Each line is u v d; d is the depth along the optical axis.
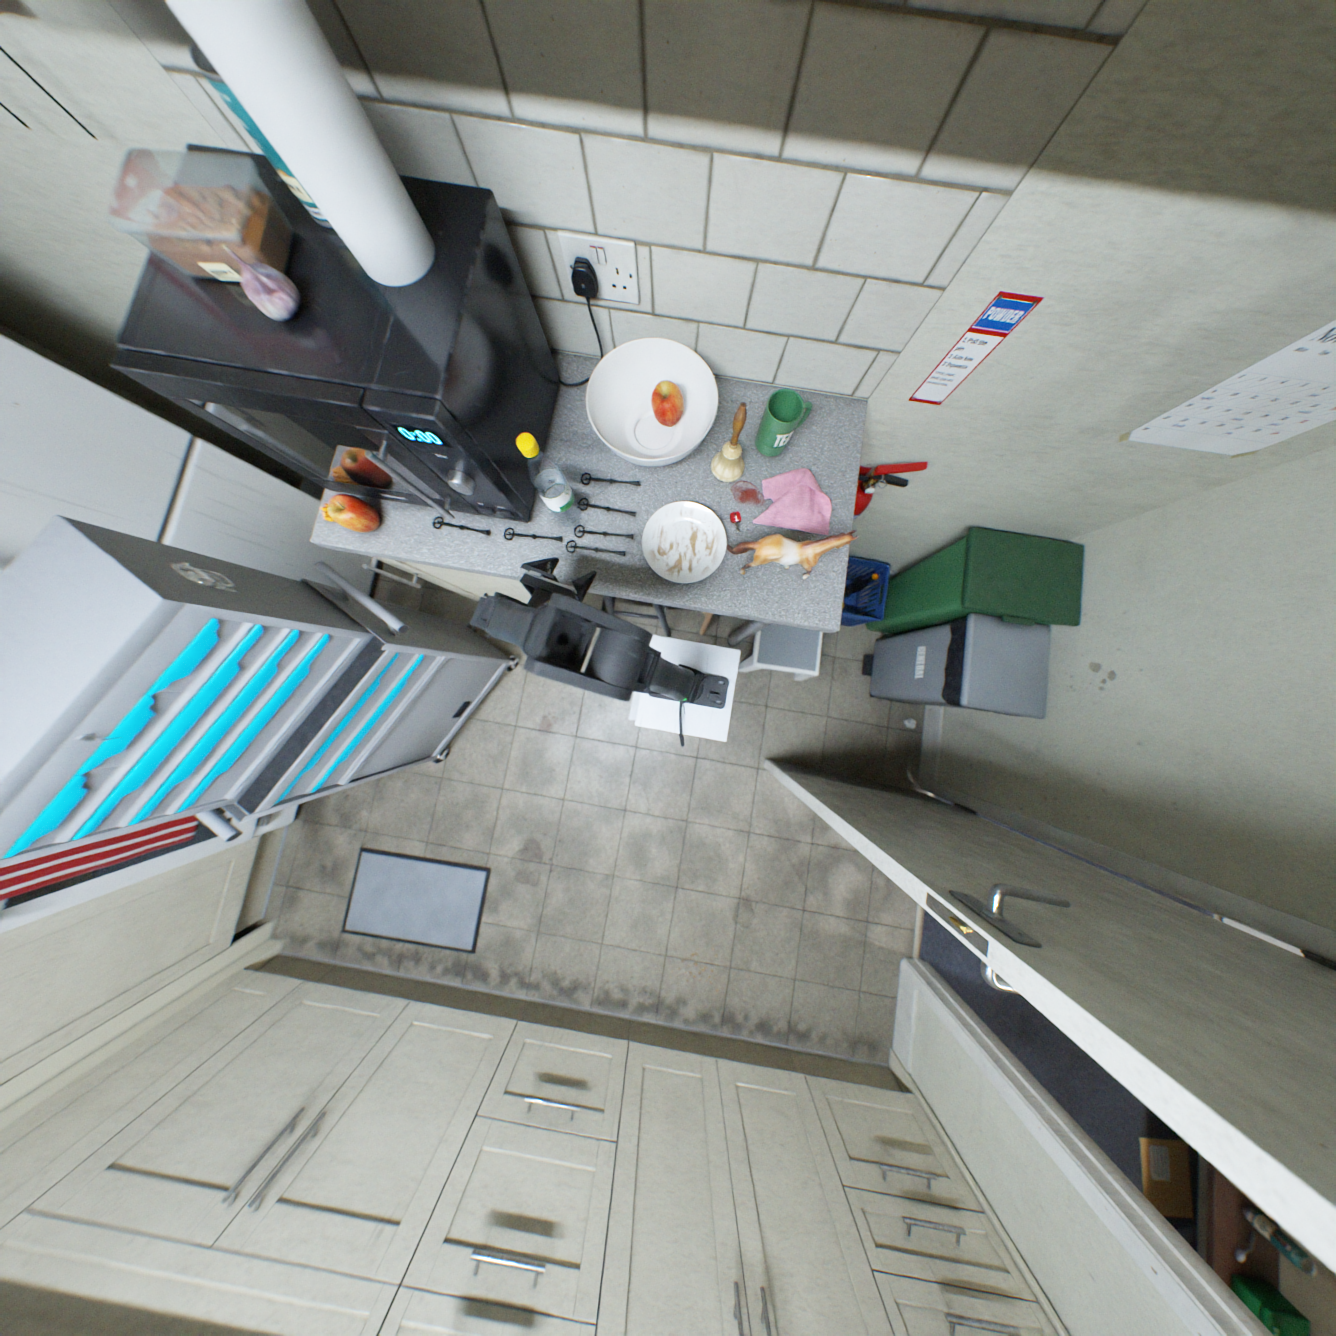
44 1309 0.646
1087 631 1.005
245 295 0.425
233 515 1.063
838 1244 0.890
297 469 0.617
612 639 0.320
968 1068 1.129
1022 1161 0.948
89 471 0.801
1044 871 0.774
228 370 0.417
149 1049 1.041
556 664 0.310
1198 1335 0.637
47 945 0.907
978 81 0.352
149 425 0.876
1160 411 0.651
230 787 0.785
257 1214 0.784
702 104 0.394
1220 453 0.714
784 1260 0.850
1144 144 0.373
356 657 0.851
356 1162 0.889
